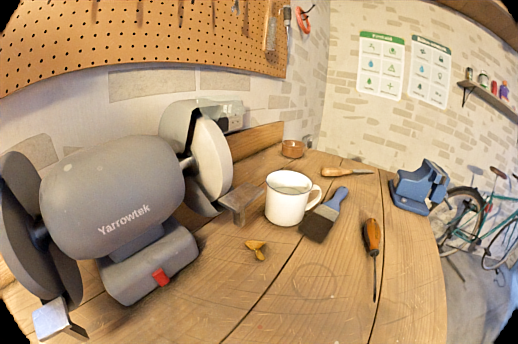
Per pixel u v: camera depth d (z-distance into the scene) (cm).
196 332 11.8
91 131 19.2
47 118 10.5
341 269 21.1
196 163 23.4
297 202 27.6
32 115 7.4
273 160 58.8
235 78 46.5
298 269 21.7
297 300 17.0
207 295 16.9
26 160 5.4
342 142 146.6
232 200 20.6
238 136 52.4
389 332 9.7
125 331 8.4
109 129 22.3
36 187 7.1
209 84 39.6
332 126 147.1
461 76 55.3
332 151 155.2
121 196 11.8
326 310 15.2
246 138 56.3
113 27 13.8
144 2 15.4
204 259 22.2
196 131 21.5
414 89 91.2
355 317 13.4
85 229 8.4
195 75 35.1
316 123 137.5
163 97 30.4
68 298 6.0
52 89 9.8
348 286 18.2
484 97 41.4
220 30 32.7
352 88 124.1
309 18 74.3
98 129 20.4
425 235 24.3
